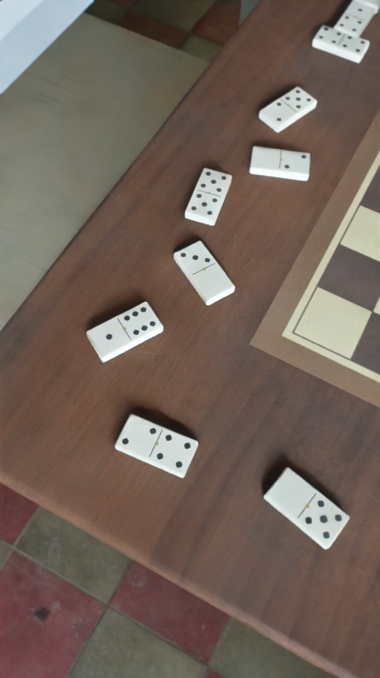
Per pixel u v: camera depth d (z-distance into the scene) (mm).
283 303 411
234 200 450
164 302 408
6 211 1043
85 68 1213
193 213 433
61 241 1019
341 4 562
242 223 441
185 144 474
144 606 984
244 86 506
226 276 410
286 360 391
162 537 338
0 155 1100
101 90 1187
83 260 420
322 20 550
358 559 337
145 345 392
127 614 977
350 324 405
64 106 1163
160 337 395
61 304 404
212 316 404
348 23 537
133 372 383
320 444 367
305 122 490
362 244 436
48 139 1122
